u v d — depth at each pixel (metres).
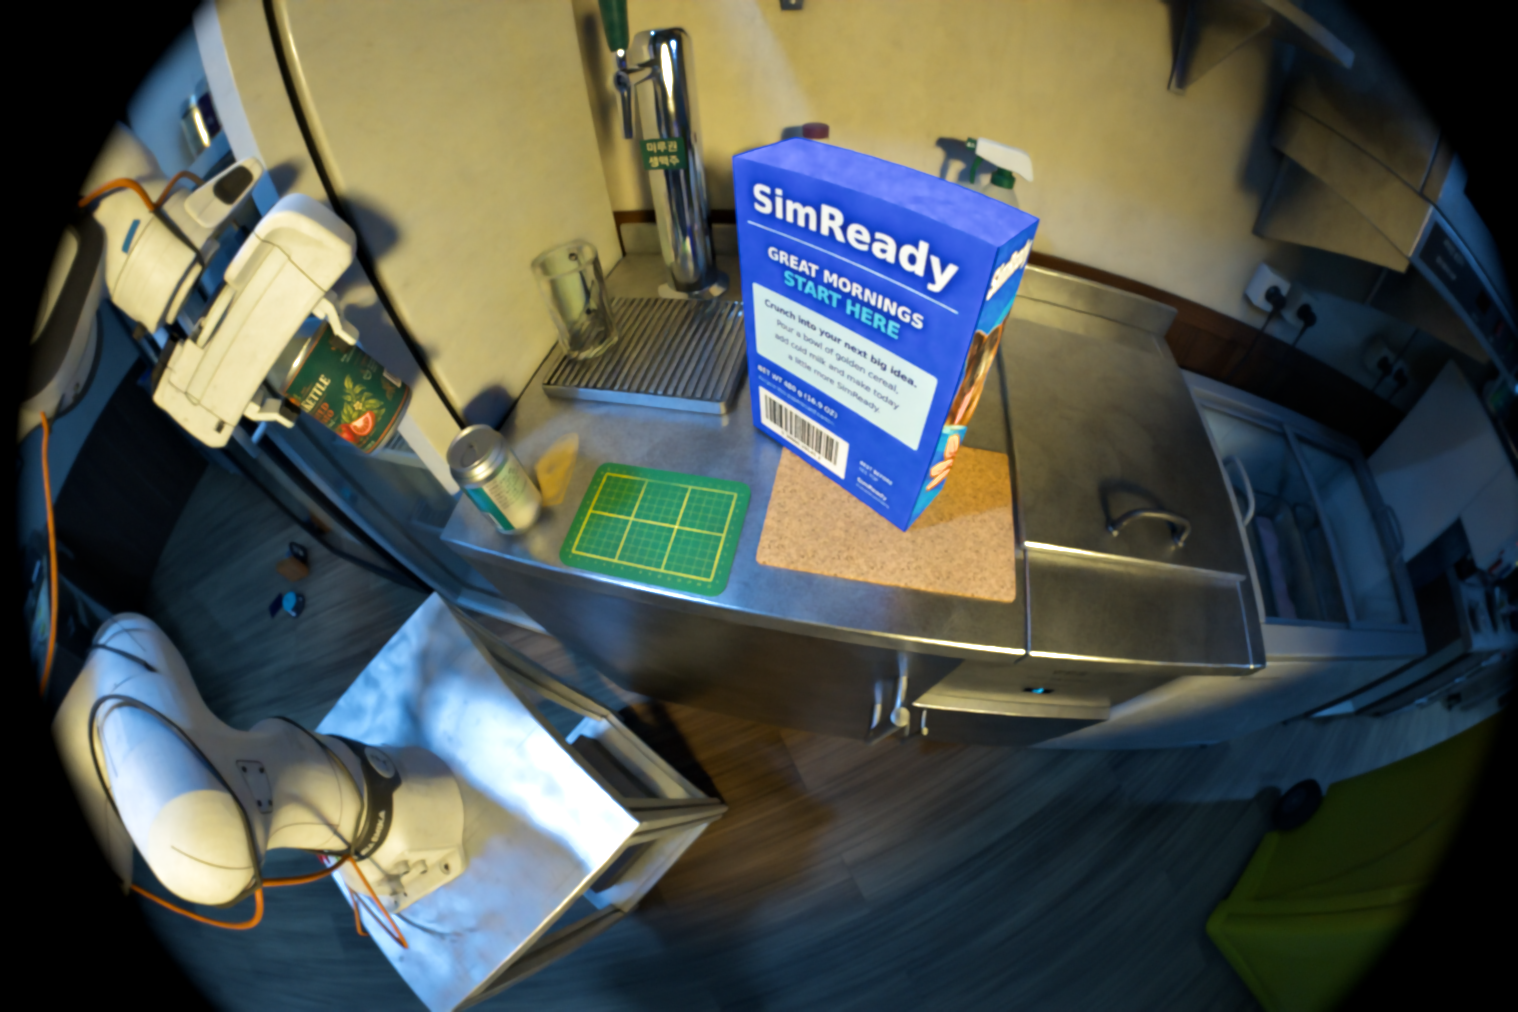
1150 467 0.522
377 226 0.332
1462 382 0.281
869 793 1.092
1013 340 0.649
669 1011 0.761
